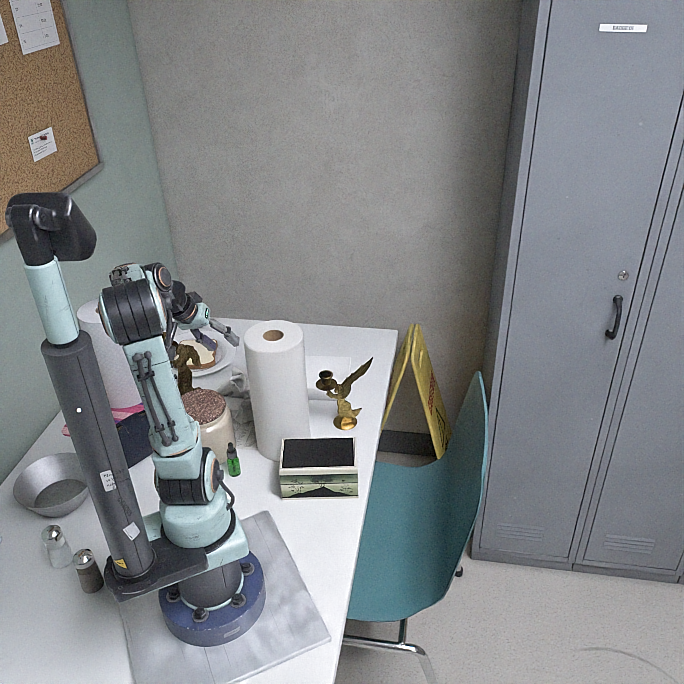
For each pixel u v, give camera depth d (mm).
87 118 1574
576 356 1584
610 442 1709
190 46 1777
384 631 1872
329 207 1969
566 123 1296
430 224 1945
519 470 1814
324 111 1814
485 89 1714
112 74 1694
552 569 2026
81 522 1281
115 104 1719
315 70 1758
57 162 1470
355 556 1200
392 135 1819
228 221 2051
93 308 1489
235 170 1953
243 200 2003
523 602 1936
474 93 1724
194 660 1031
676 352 1533
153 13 1746
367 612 1417
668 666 1767
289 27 1709
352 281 2095
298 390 1318
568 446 1739
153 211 1978
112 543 884
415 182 1882
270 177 1947
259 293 2179
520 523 1927
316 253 2061
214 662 1028
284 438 1344
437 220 1935
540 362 1610
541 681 1743
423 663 1431
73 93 1511
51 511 1260
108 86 1679
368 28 1680
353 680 1759
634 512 1829
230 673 1013
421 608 1385
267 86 1802
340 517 1274
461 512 1378
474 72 1695
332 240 2027
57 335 708
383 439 2440
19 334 1402
